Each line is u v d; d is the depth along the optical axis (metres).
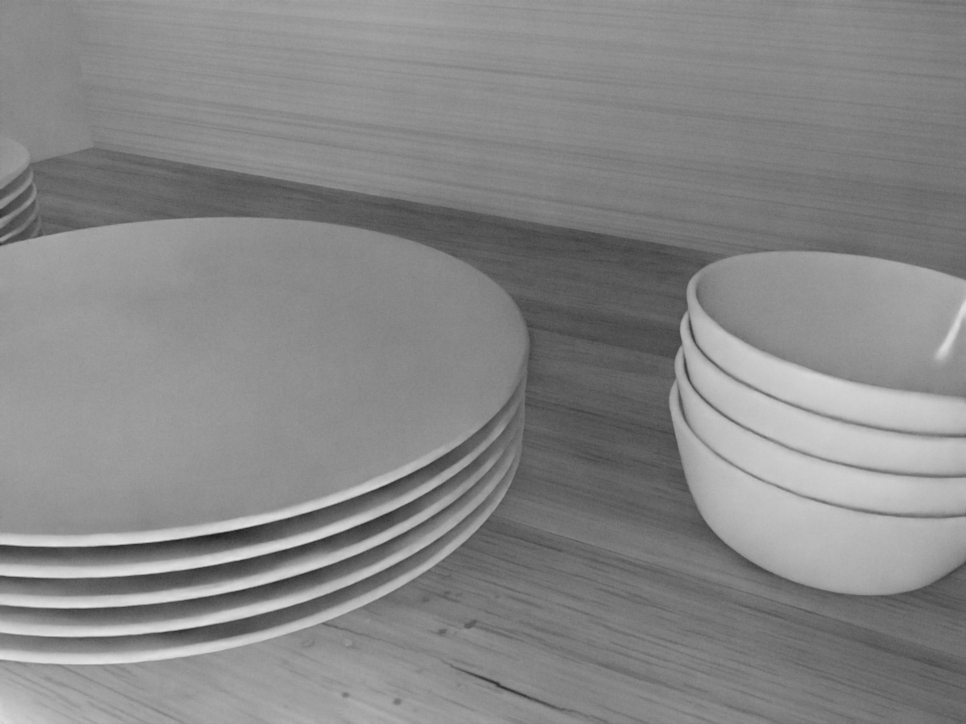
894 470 0.264
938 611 0.311
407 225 0.673
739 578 0.323
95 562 0.238
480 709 0.266
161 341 0.371
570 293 0.562
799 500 0.276
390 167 0.728
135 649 0.250
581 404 0.434
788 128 0.588
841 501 0.273
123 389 0.334
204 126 0.792
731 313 0.347
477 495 0.302
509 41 0.644
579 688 0.274
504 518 0.350
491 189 0.697
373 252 0.442
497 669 0.280
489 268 0.597
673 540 0.341
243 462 0.292
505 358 0.335
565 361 0.476
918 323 0.345
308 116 0.742
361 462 0.286
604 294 0.562
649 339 0.504
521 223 0.686
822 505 0.273
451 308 0.394
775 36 0.570
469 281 0.403
